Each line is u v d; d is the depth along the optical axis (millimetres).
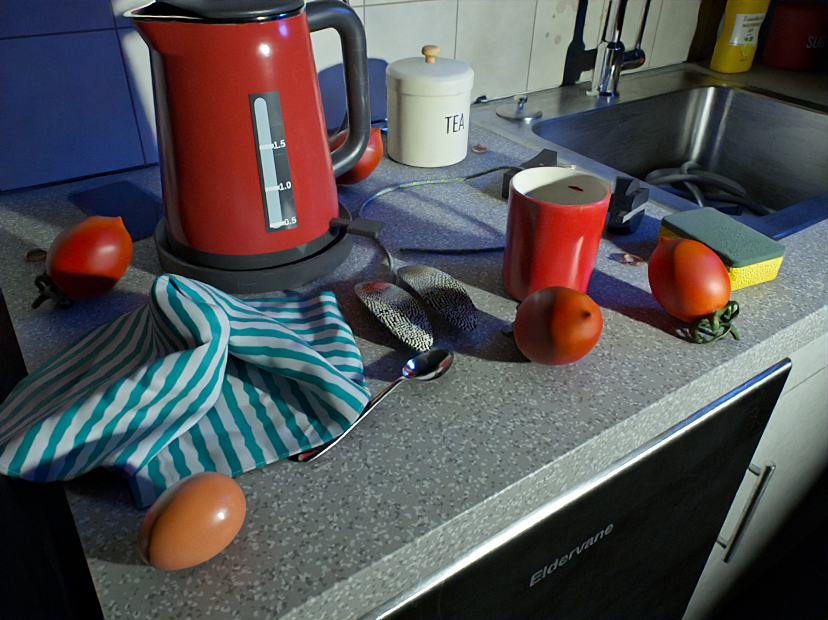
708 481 611
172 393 418
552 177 562
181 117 501
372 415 440
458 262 612
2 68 658
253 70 485
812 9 1177
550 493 428
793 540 1207
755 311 556
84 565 1029
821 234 678
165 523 321
